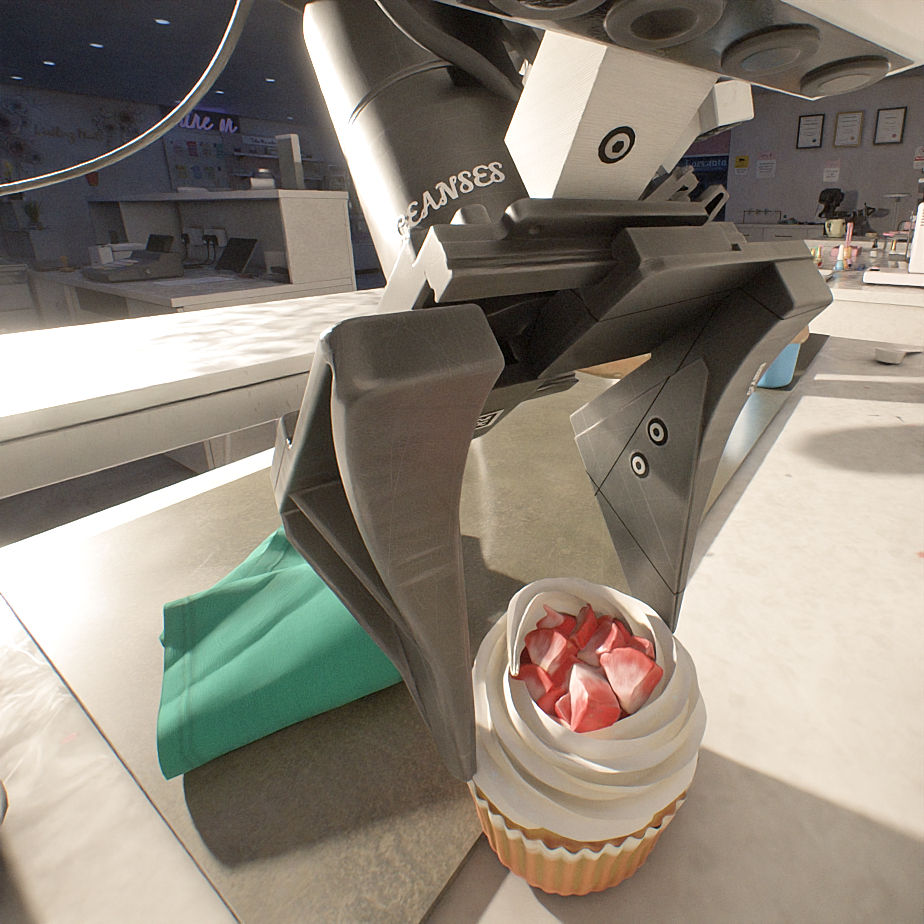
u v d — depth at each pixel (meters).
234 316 0.625
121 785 0.153
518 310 0.125
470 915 0.125
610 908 0.126
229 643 0.174
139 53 4.262
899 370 0.549
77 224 5.856
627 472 0.168
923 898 0.128
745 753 0.162
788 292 0.117
